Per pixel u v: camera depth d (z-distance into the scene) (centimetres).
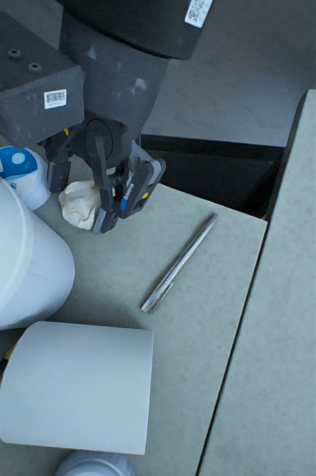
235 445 25.2
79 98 14.6
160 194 32.2
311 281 29.6
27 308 21.0
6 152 30.4
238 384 26.6
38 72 12.3
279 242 30.8
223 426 25.6
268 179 49.4
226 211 31.7
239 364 27.1
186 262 30.0
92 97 17.2
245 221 31.4
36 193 30.0
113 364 19.0
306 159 33.9
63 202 28.1
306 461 24.9
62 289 26.1
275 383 26.7
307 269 29.9
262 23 59.3
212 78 54.8
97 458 23.2
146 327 28.0
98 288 29.0
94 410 17.8
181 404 26.0
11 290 16.4
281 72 55.5
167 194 32.2
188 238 30.7
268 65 56.0
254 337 27.8
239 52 56.9
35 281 19.7
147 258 30.0
